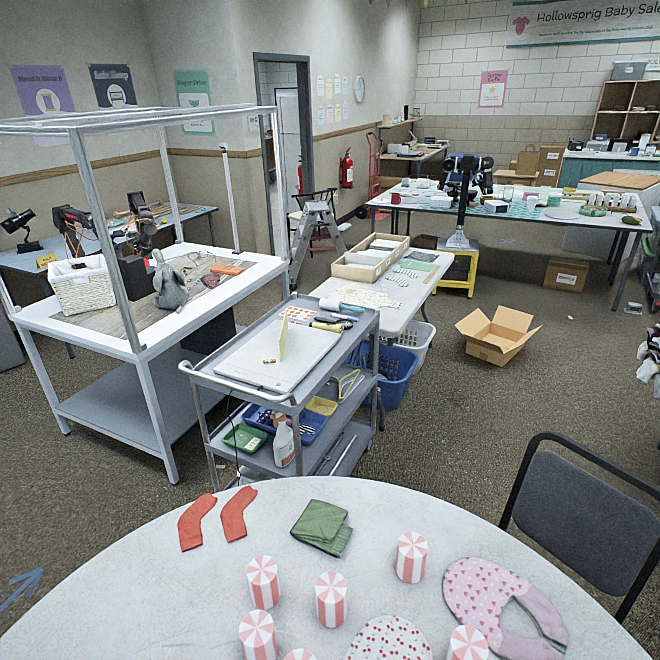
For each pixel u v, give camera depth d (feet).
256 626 2.883
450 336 11.432
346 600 3.136
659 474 7.310
